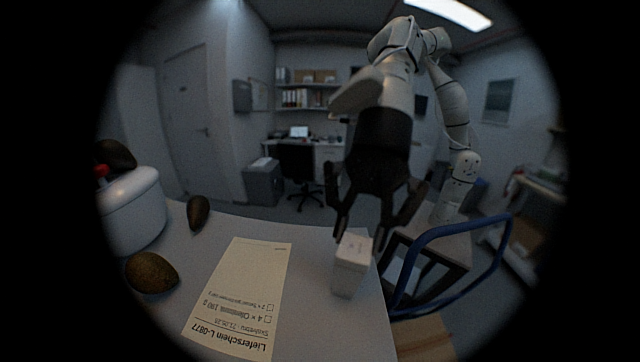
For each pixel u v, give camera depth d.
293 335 0.108
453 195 0.366
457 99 0.291
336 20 1.444
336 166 0.172
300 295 0.165
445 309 0.526
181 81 0.970
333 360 0.082
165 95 1.001
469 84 1.553
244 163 1.527
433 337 0.268
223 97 1.084
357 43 1.874
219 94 1.069
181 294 0.108
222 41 0.860
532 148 0.718
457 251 0.317
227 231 0.263
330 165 0.167
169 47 0.780
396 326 0.351
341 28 1.644
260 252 0.230
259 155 1.903
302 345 0.097
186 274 0.141
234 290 0.149
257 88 1.604
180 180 1.493
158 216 0.180
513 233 0.657
